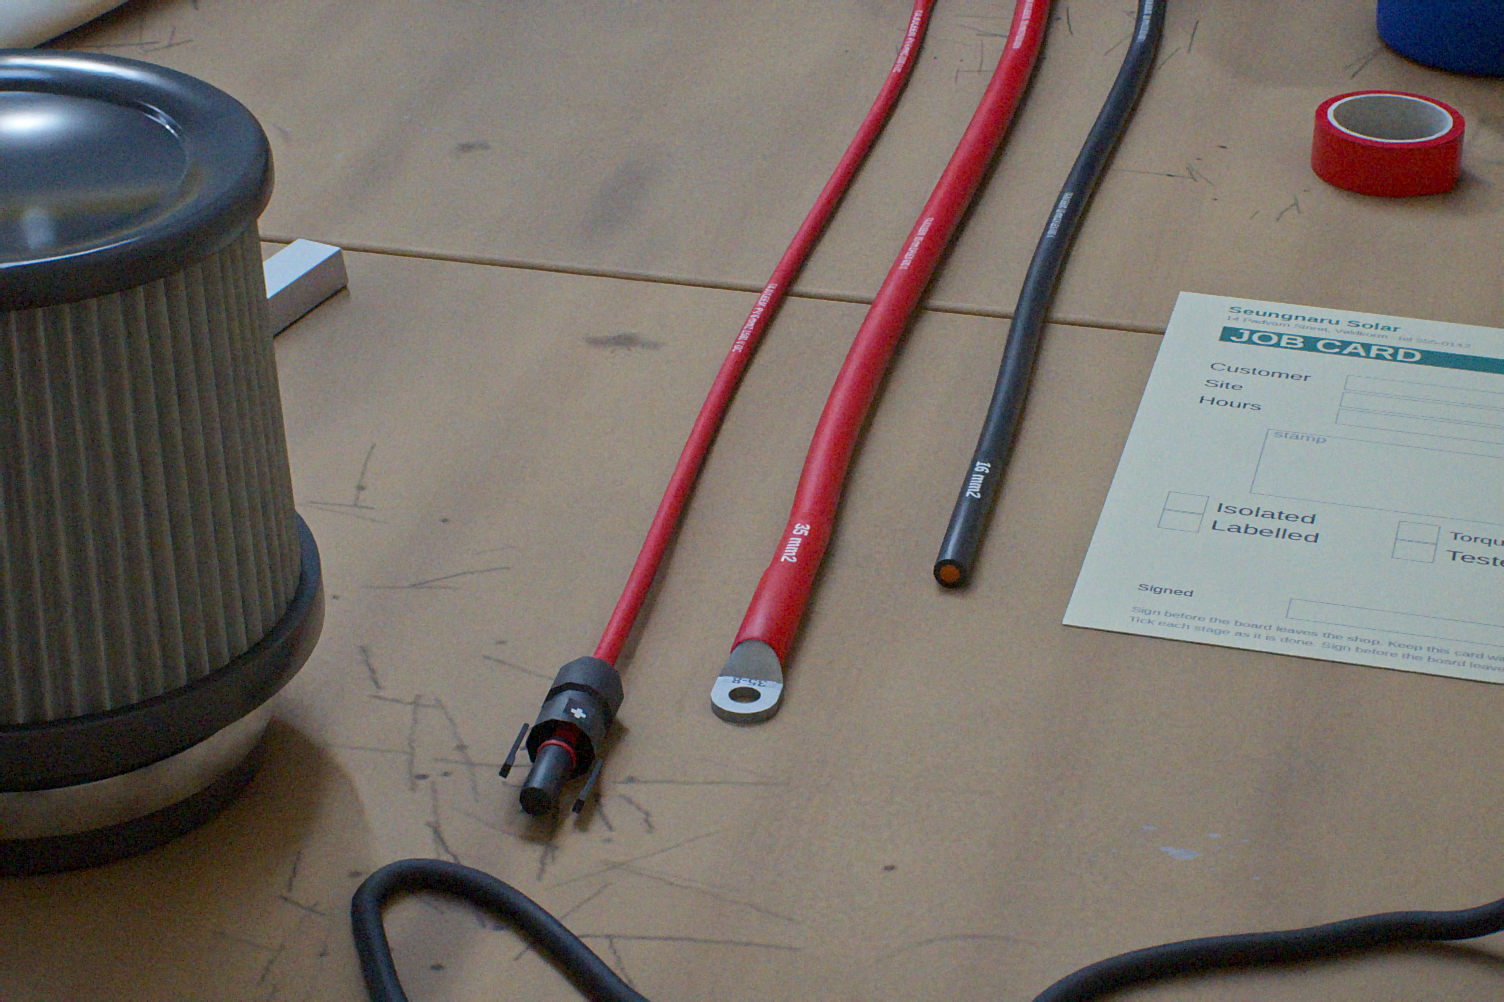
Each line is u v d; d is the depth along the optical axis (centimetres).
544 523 104.1
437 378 111.7
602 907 88.0
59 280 80.9
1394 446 108.6
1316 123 125.2
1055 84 132.2
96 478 84.1
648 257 119.3
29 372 82.6
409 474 106.5
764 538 103.5
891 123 128.9
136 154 87.0
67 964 85.8
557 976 85.6
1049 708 96.0
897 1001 85.0
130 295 82.9
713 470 106.9
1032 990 85.4
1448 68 133.3
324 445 107.9
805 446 108.2
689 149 126.8
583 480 106.3
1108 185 124.6
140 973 85.5
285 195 123.1
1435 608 100.5
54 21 132.6
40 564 84.2
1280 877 89.5
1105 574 101.9
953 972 86.0
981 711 95.8
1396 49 134.6
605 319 115.3
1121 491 106.0
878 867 89.6
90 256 81.3
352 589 100.8
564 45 134.8
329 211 122.0
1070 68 133.5
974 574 101.9
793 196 123.5
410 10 137.5
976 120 126.3
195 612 86.7
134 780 88.2
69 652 85.1
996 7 138.5
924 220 119.2
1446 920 86.7
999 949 86.8
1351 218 122.6
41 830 87.8
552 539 103.3
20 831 87.8
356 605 100.0
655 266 118.7
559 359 112.9
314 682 96.6
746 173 125.1
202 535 86.4
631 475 106.6
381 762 93.3
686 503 105.2
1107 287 117.8
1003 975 85.9
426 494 105.4
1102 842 90.7
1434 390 111.7
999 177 125.1
